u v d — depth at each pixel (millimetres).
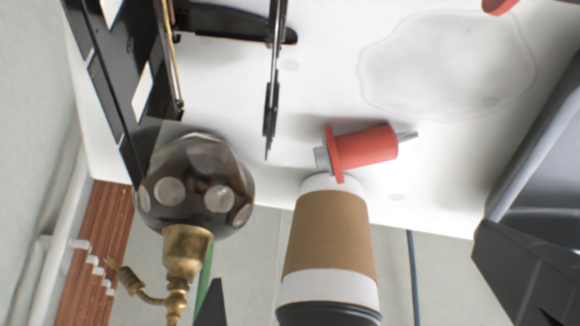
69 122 876
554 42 249
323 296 314
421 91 287
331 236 335
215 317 85
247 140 342
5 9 608
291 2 238
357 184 370
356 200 358
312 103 303
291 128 326
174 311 296
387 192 391
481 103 292
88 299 899
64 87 833
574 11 231
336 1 236
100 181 865
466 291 1449
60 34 788
